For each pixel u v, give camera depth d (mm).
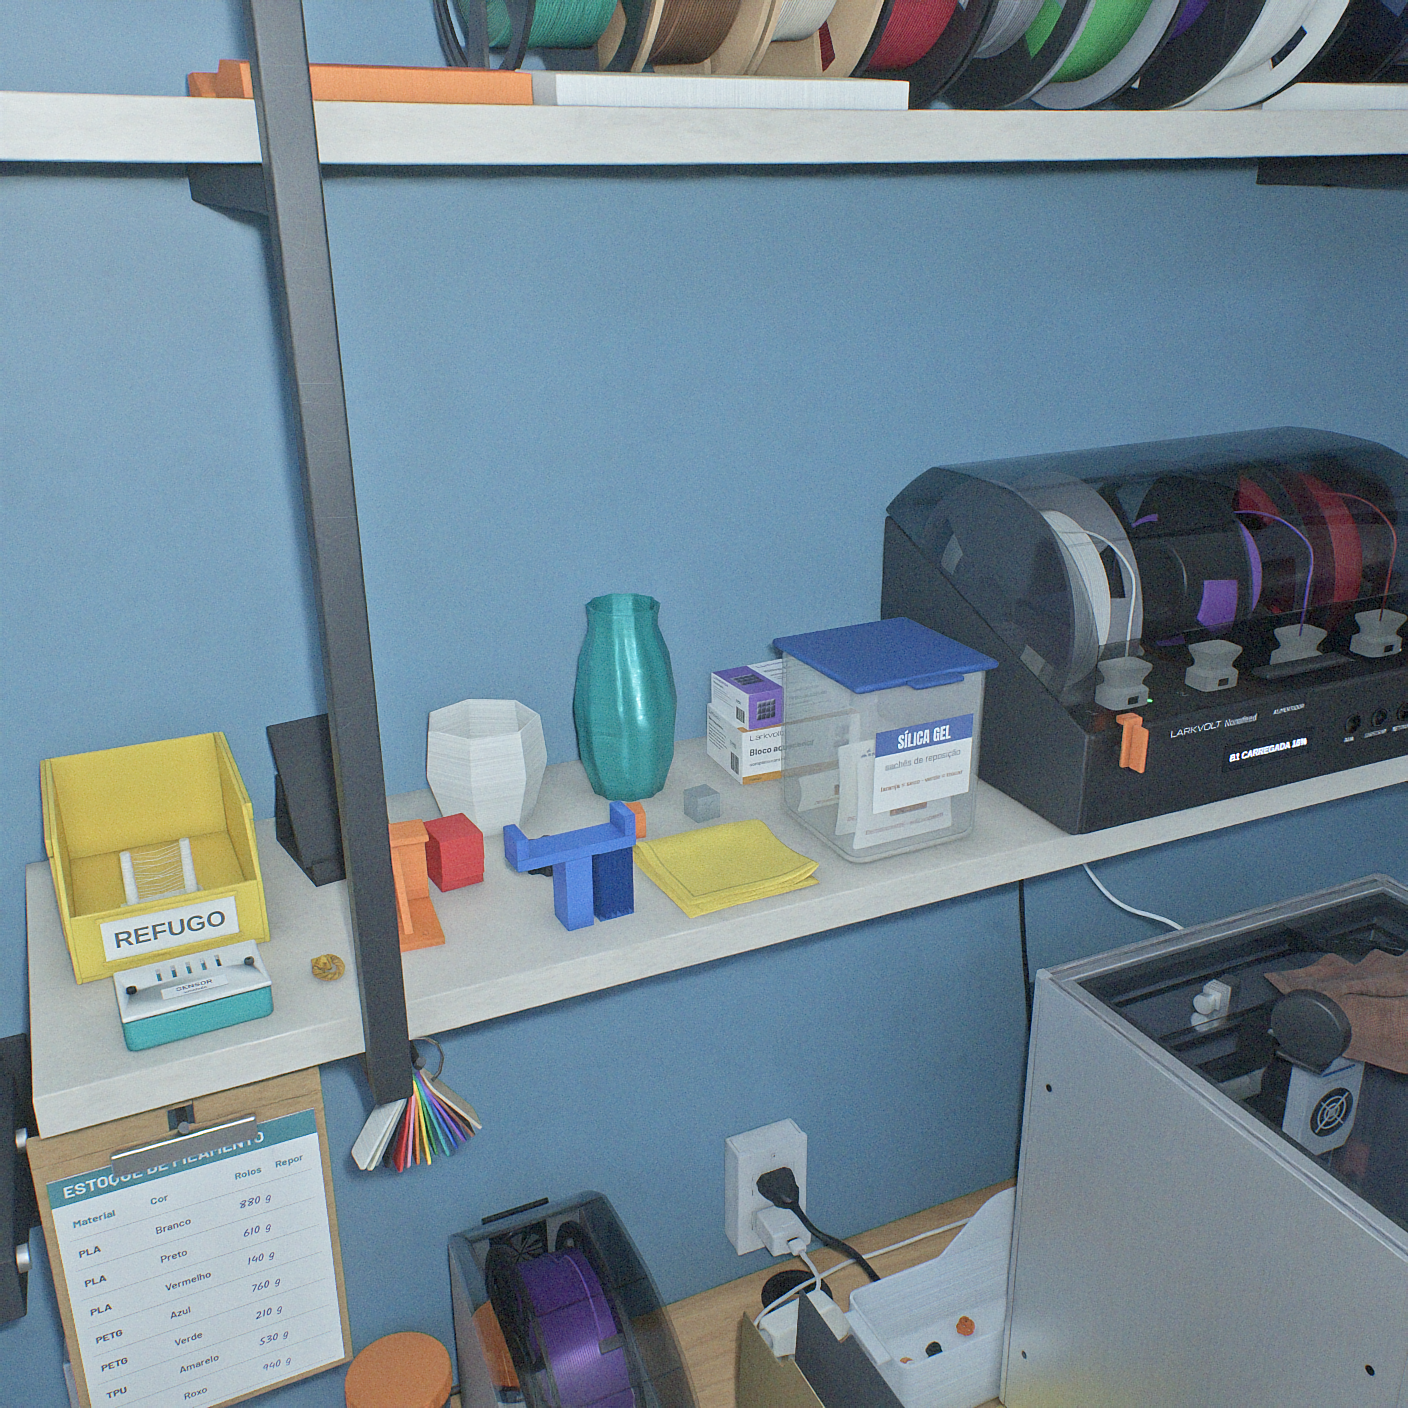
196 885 912
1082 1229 1097
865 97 744
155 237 874
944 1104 1461
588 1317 1046
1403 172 1106
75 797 948
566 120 676
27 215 842
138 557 932
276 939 867
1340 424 1383
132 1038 754
